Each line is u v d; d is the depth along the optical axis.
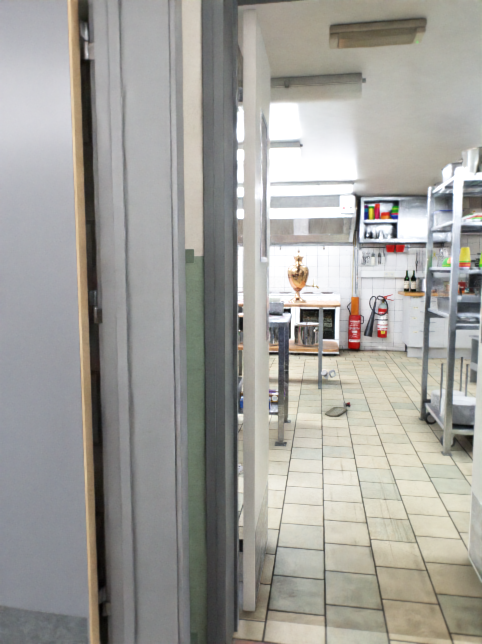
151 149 1.286
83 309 1.311
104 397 1.387
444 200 6.669
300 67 2.448
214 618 1.521
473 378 5.297
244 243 1.622
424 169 4.989
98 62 1.284
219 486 1.473
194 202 1.405
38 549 1.400
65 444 1.349
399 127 3.495
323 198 6.618
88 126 1.431
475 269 3.130
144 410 1.366
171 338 1.332
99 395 1.515
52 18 1.230
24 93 1.265
